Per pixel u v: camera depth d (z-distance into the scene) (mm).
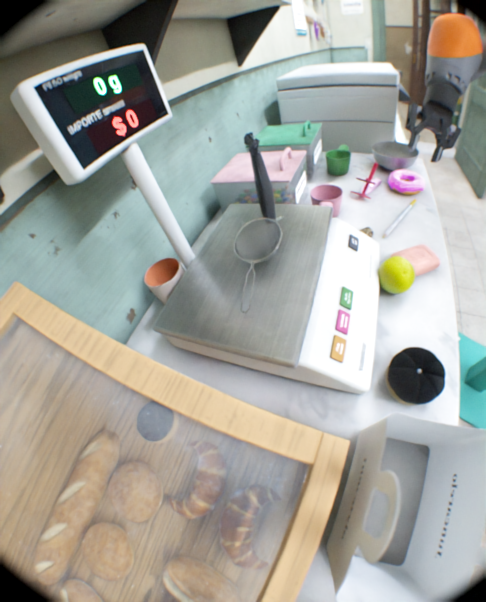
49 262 310
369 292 369
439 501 182
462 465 172
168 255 558
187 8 304
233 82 619
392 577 150
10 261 256
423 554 157
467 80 316
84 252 363
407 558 180
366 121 722
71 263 345
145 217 470
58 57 216
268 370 346
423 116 398
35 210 273
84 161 212
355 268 383
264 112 848
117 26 241
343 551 151
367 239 431
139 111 256
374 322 345
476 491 135
